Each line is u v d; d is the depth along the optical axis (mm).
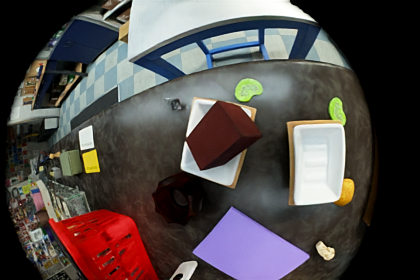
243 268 268
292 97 178
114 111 343
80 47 1078
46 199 648
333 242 173
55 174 649
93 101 1710
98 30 932
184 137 273
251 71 196
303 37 159
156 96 279
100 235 286
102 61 1502
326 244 183
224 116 138
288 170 206
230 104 155
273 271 237
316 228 193
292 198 178
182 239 334
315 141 160
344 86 120
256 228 239
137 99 302
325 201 145
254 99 206
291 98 179
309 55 623
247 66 196
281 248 222
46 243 2217
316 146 158
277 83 183
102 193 454
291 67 164
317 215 191
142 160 331
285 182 211
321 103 156
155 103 284
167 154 297
